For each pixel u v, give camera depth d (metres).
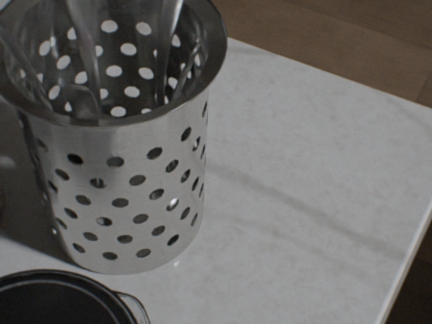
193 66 0.463
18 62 0.410
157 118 0.382
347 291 0.483
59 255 0.497
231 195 0.527
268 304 0.477
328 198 0.526
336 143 0.555
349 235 0.508
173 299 0.479
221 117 0.569
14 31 0.429
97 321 0.334
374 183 0.534
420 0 2.005
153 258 0.480
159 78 0.465
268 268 0.493
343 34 1.926
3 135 0.557
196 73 0.462
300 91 0.585
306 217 0.517
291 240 0.506
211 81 0.397
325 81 0.592
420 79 1.835
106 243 0.462
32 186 0.530
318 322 0.470
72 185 0.428
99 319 0.334
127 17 0.467
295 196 0.527
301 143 0.555
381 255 0.499
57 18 0.454
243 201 0.524
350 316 0.473
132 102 0.513
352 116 0.571
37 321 0.333
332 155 0.549
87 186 0.424
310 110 0.574
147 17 0.464
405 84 1.825
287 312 0.474
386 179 0.536
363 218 0.516
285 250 0.501
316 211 0.520
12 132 0.559
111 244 0.462
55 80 0.479
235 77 0.594
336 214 0.518
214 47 0.417
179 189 0.448
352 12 1.975
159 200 0.442
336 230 0.511
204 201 0.524
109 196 0.429
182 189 0.451
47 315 0.335
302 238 0.507
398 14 1.972
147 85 0.500
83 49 0.459
